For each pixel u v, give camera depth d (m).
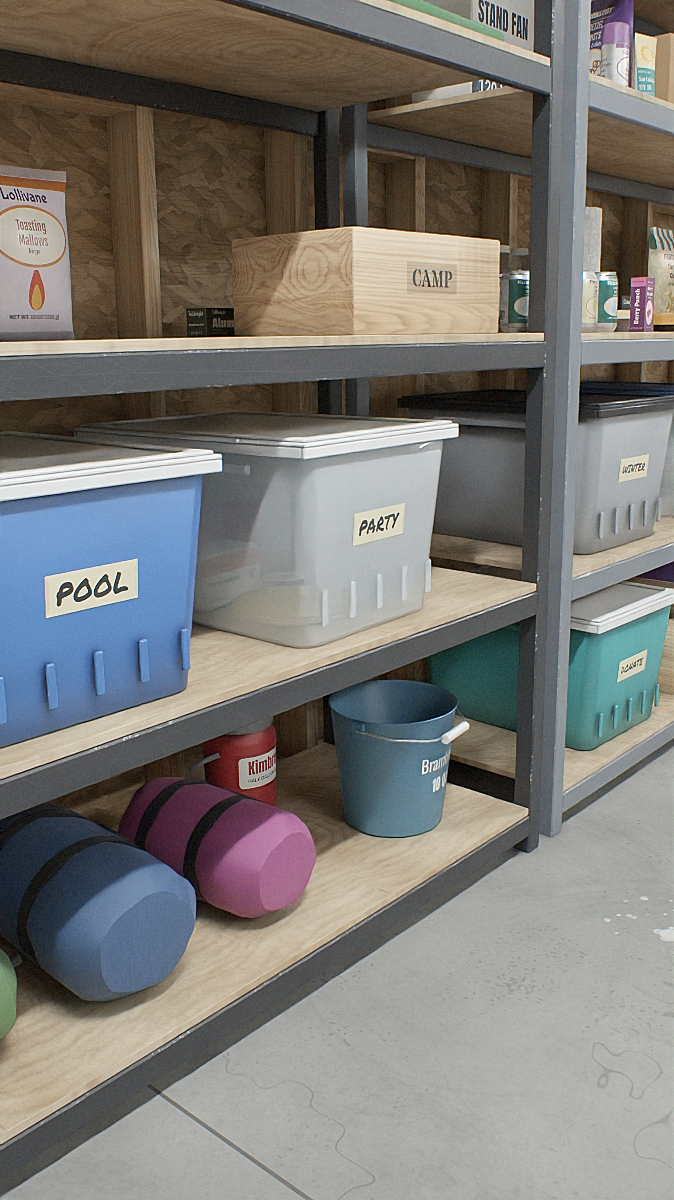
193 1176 1.294
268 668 1.496
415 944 1.798
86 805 2.106
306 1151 1.334
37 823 1.585
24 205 1.549
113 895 1.421
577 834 2.183
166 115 1.997
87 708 1.288
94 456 1.338
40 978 1.543
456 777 2.476
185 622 1.371
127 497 1.256
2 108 1.746
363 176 2.202
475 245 1.775
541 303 1.855
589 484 2.159
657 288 3.158
